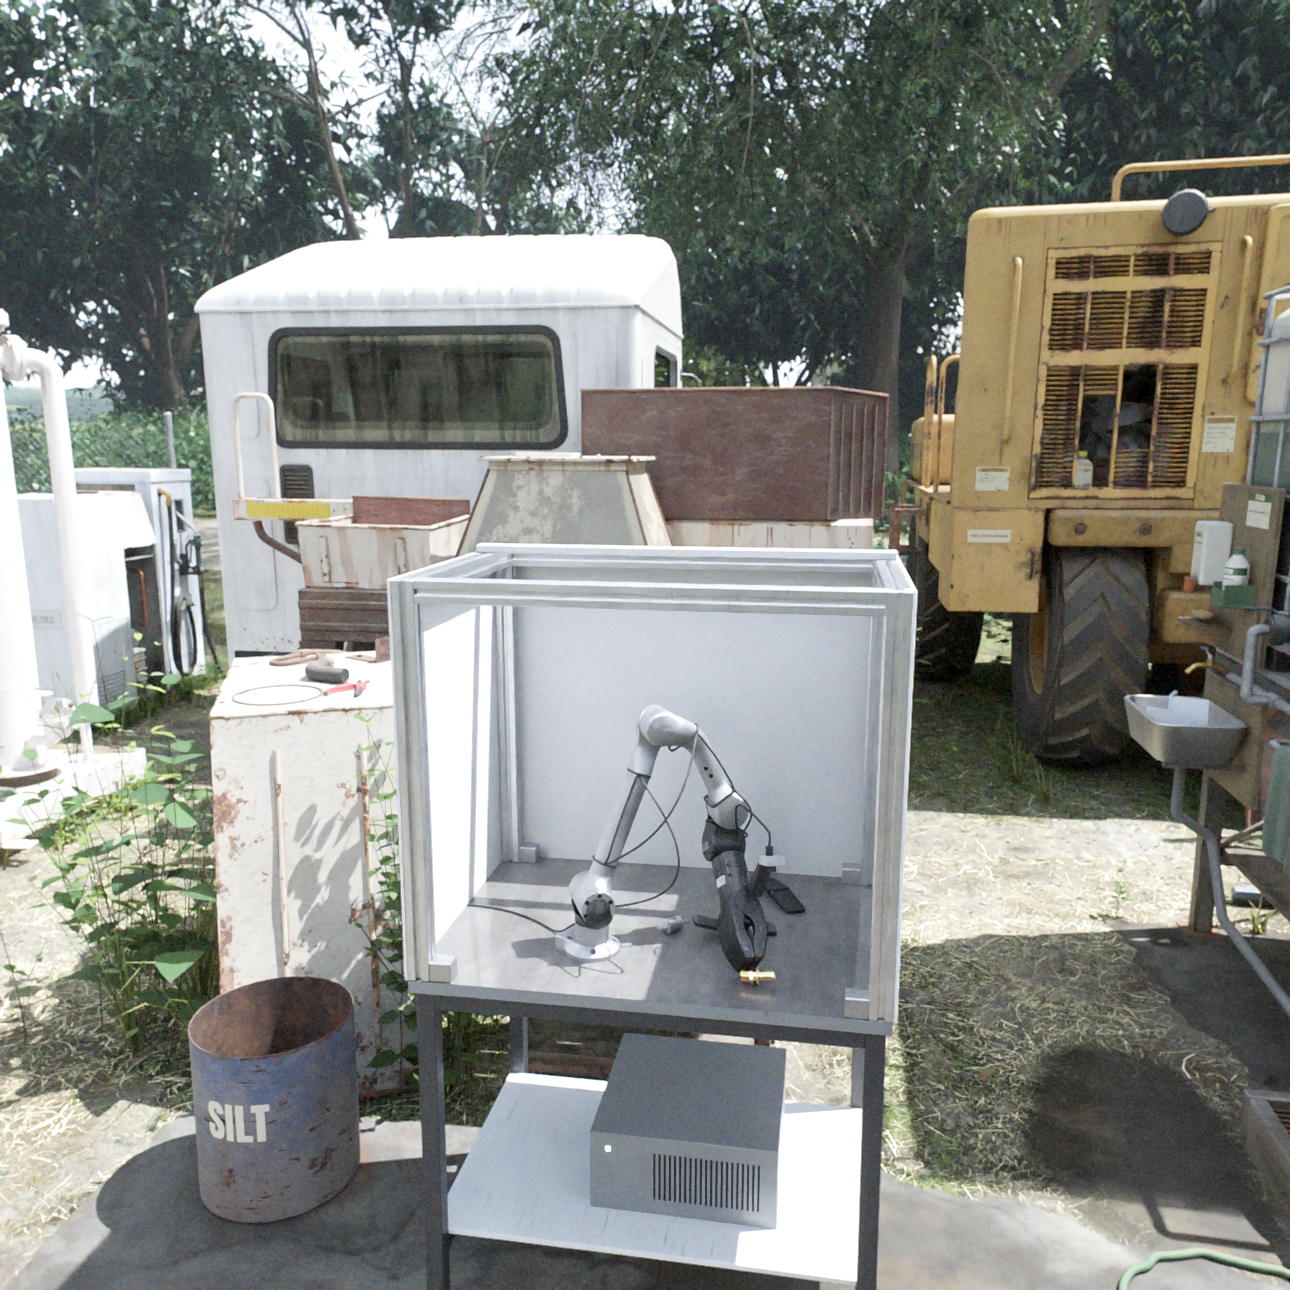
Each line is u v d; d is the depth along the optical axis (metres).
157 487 7.188
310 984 2.685
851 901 2.273
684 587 1.721
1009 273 4.979
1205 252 4.845
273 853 2.872
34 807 4.595
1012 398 5.080
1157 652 5.587
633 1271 2.276
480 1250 2.334
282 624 5.604
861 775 2.345
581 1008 1.908
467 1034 3.063
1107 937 3.792
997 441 5.126
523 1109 2.441
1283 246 4.762
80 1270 2.299
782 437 4.734
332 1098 2.454
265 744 2.893
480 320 5.143
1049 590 5.333
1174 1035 3.176
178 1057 3.068
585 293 5.048
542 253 5.600
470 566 2.079
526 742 2.461
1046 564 5.423
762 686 2.344
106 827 4.866
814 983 1.933
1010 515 5.167
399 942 2.720
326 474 5.410
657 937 2.108
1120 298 5.016
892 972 1.787
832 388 4.652
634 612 2.360
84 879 4.298
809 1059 3.044
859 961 2.014
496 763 2.420
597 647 2.389
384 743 2.972
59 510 4.920
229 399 5.404
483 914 2.210
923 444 7.095
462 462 5.290
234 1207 2.413
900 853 1.747
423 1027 1.969
